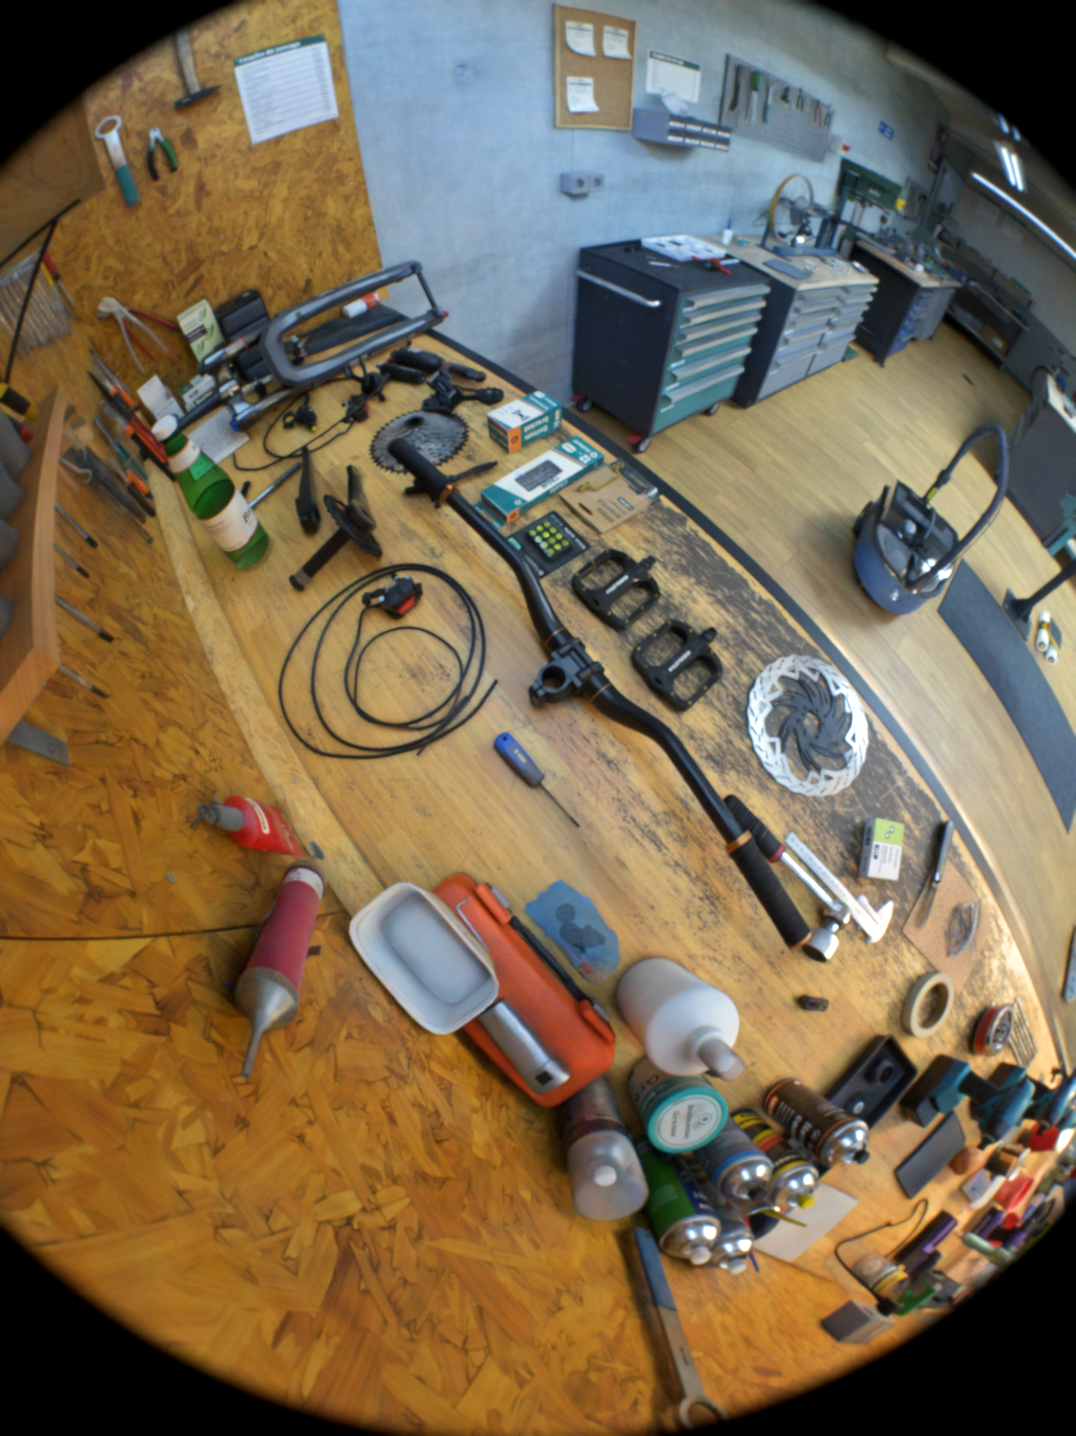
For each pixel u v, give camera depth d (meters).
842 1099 0.415
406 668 0.646
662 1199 0.285
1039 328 1.933
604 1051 0.407
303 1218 0.095
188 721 0.375
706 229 1.363
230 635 0.649
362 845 0.569
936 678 1.514
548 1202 0.232
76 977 0.103
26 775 0.137
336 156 0.544
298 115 0.374
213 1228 0.059
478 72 0.439
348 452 0.793
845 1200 0.321
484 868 0.560
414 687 0.637
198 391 0.821
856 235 1.462
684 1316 0.118
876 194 1.072
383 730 0.618
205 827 0.294
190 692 0.418
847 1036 0.455
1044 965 1.015
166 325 0.657
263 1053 0.176
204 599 0.612
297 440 0.816
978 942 0.470
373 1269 0.087
